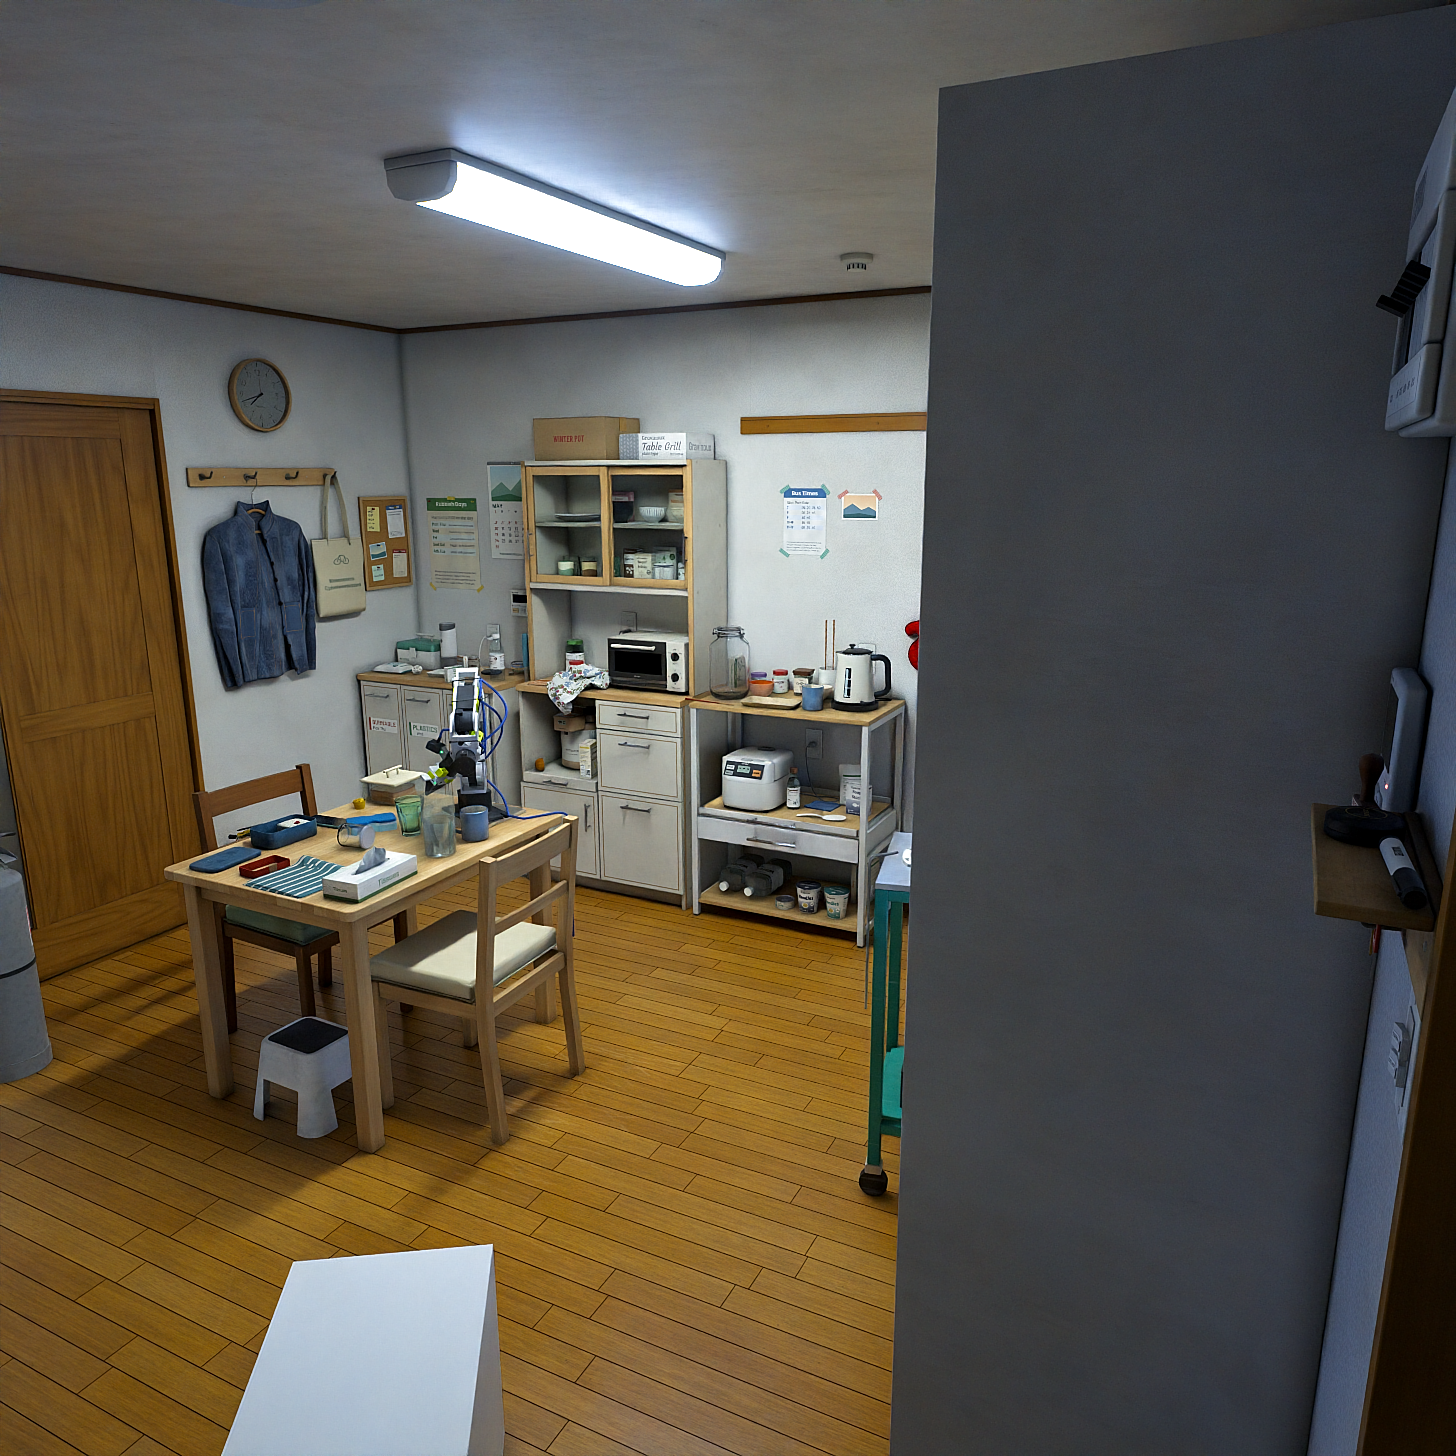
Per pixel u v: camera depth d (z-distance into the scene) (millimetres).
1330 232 1089
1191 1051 1319
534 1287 2407
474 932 3168
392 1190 2735
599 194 2627
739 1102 3113
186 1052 3394
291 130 2132
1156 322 1176
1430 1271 788
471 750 3131
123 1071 3287
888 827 4295
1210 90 1110
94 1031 3524
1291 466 1146
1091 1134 1399
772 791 4237
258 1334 2278
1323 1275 1303
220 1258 2499
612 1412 2085
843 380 4140
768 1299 2369
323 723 4869
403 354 5052
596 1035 3488
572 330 4624
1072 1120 1407
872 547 4223
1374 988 1201
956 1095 1475
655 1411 2087
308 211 2786
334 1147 2911
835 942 4174
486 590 5115
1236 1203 1332
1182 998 1311
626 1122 3019
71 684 3852
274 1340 1732
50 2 1553
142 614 4063
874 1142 2668
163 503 4080
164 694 4174
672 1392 2130
